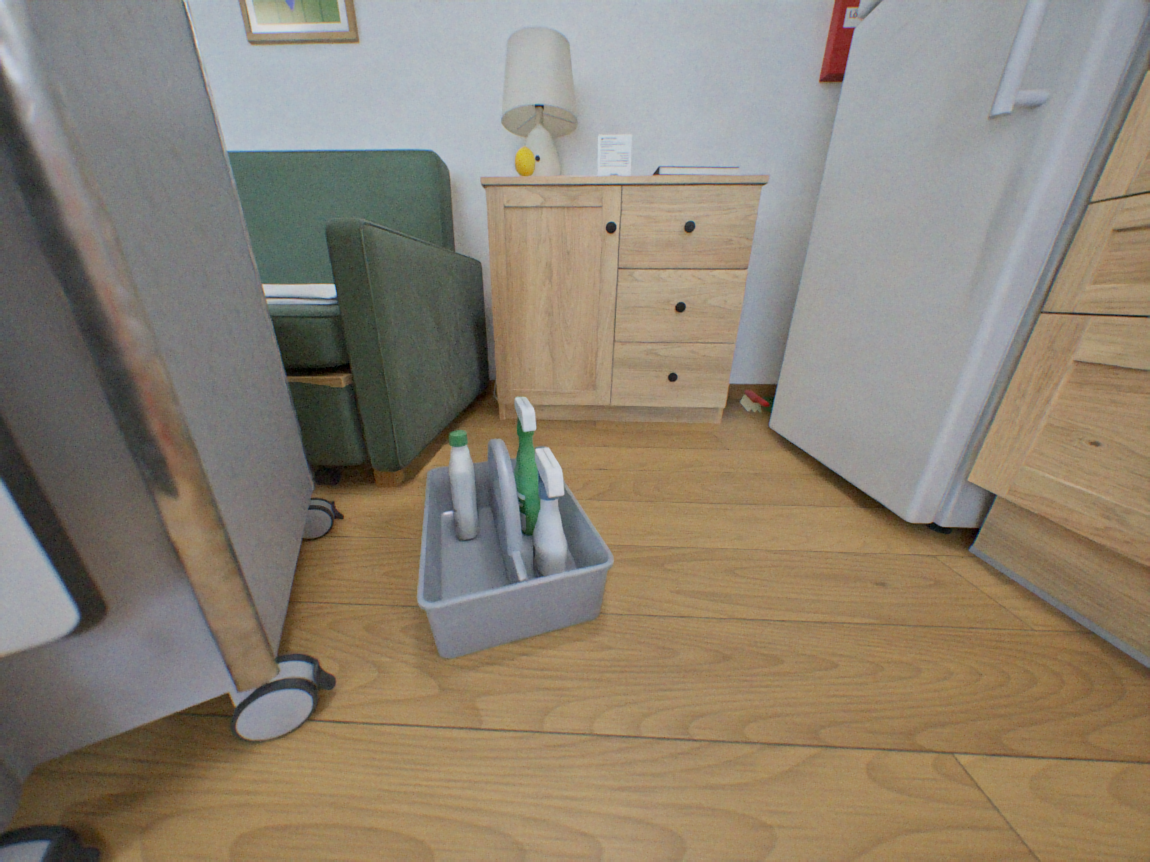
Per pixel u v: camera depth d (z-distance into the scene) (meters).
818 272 0.966
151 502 0.277
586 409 1.367
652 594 0.579
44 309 0.225
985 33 0.576
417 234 1.318
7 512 0.176
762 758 0.374
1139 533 0.438
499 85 1.341
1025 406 0.552
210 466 0.313
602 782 0.355
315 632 0.510
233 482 0.354
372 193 1.287
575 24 1.273
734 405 1.586
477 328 1.444
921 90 0.683
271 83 1.367
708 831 0.323
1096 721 0.409
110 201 0.242
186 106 0.409
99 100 0.250
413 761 0.370
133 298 0.241
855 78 0.849
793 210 1.438
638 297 1.193
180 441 0.272
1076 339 0.497
